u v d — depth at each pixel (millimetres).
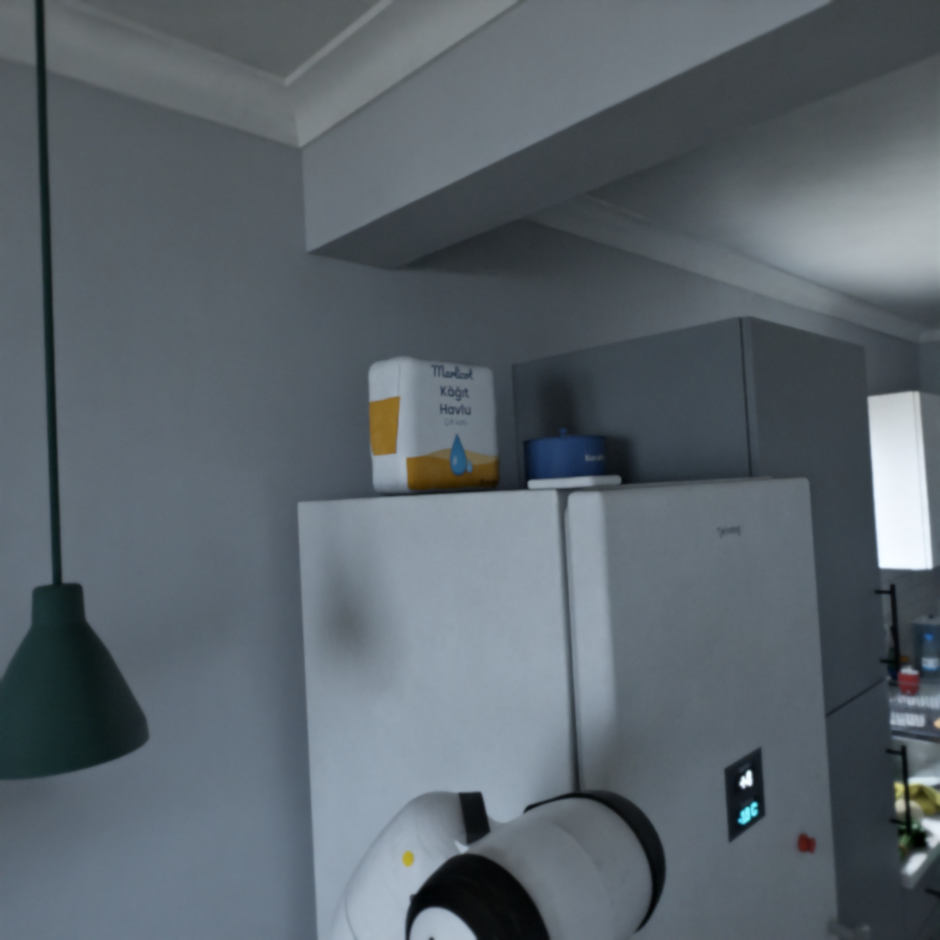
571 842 514
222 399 1310
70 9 1106
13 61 1111
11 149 1104
